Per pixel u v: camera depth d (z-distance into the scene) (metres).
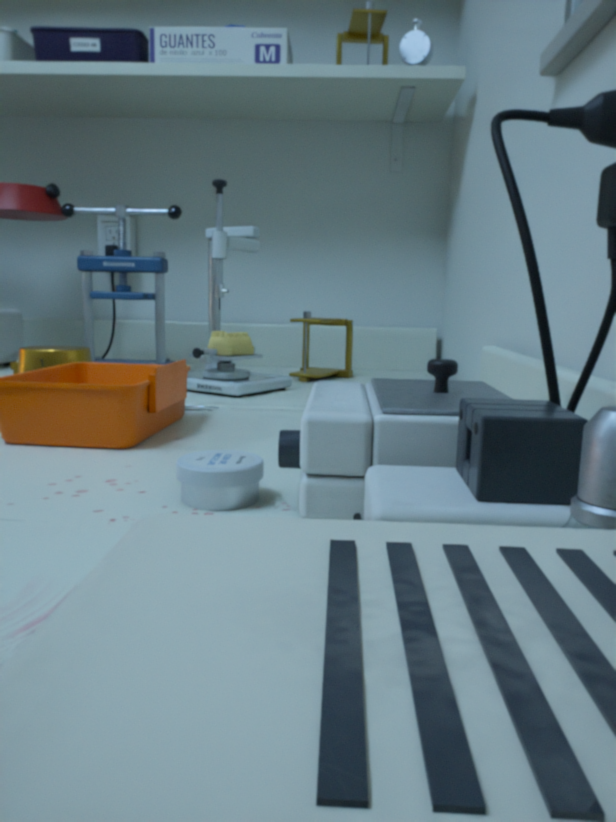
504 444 0.308
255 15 1.337
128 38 1.128
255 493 0.464
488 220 0.995
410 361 1.404
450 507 0.306
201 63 1.103
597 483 0.230
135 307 1.445
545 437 0.307
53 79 1.144
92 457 0.586
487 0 1.053
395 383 0.526
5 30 1.133
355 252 1.406
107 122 1.384
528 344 0.761
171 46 1.135
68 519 0.424
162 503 0.461
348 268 1.412
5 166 1.407
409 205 1.385
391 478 0.352
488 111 1.019
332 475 0.413
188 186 1.398
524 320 0.781
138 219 1.414
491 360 0.793
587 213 0.589
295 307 1.430
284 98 1.220
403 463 0.404
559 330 0.654
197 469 0.443
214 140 1.380
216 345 0.980
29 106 1.313
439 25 1.325
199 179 1.395
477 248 1.071
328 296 1.423
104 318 1.452
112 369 0.791
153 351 1.424
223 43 1.131
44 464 0.558
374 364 1.408
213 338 0.984
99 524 0.416
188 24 1.345
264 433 0.709
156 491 0.489
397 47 1.335
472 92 1.157
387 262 1.406
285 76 1.101
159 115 1.355
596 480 0.231
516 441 0.307
